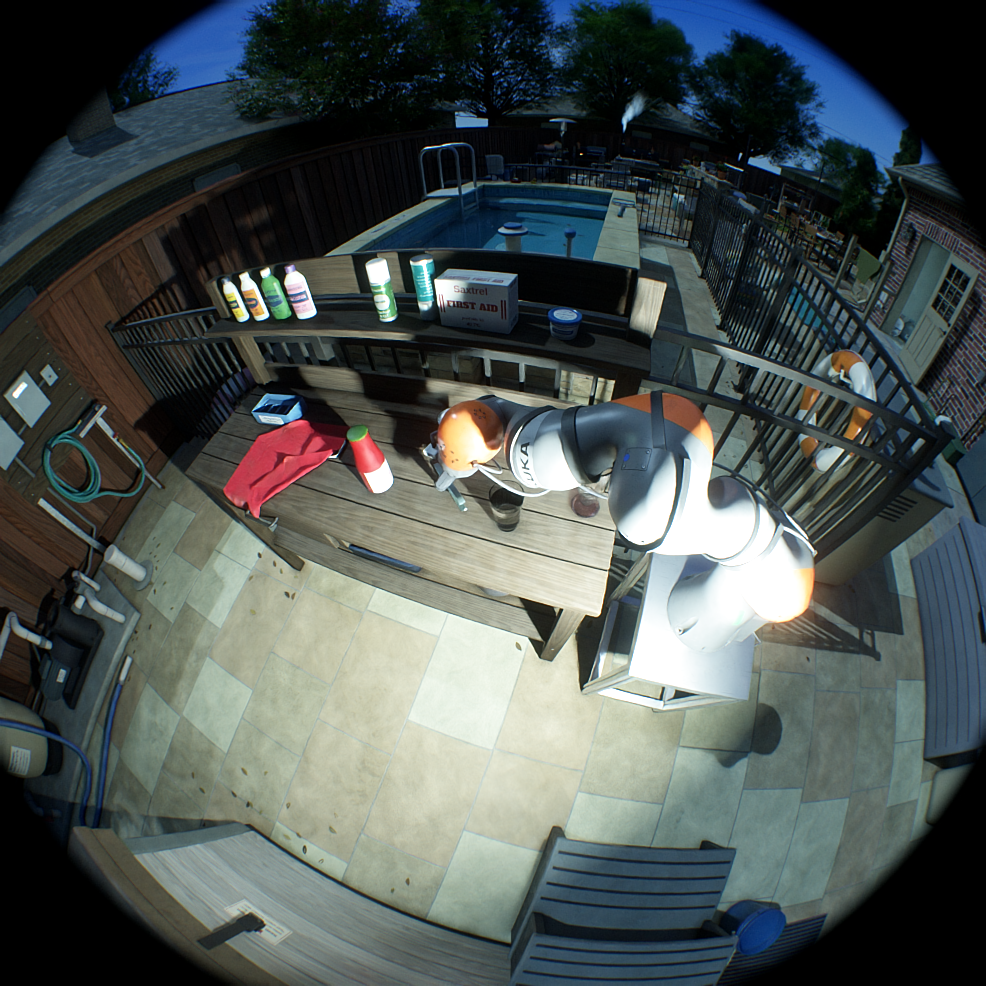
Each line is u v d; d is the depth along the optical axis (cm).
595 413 51.6
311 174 281.2
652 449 43.0
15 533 109.8
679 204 593.0
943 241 153.8
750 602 56.3
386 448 108.2
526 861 98.8
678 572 98.2
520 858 99.9
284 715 137.5
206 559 188.3
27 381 95.3
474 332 78.2
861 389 91.3
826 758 98.9
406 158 413.5
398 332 80.8
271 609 169.7
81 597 136.2
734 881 75.1
